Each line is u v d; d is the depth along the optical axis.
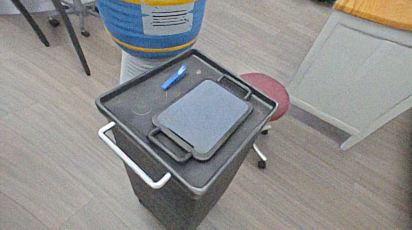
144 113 0.601
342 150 1.679
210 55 2.144
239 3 2.963
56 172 1.237
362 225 1.350
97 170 1.274
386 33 1.107
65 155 1.300
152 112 0.608
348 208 1.397
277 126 1.717
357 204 1.425
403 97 1.249
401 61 1.152
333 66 1.327
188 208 0.615
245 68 2.112
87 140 1.378
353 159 1.644
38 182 1.199
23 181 1.197
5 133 1.339
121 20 0.869
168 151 0.512
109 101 0.606
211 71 0.761
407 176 1.636
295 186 1.424
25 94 1.515
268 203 1.323
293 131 1.713
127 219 1.147
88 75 1.707
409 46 1.106
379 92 1.288
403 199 1.515
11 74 1.599
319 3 3.420
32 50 1.770
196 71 0.748
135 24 0.873
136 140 0.521
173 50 1.030
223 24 2.553
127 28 0.890
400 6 1.161
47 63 1.715
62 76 1.661
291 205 1.341
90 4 2.111
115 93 0.611
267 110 0.689
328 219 1.330
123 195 1.214
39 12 2.068
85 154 1.321
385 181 1.574
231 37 2.411
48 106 1.484
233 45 2.322
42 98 1.515
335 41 1.238
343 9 1.118
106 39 2.015
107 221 1.129
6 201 1.145
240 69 2.089
